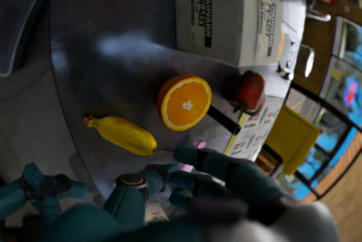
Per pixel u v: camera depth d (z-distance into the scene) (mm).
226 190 142
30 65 620
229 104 312
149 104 212
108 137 172
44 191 108
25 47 471
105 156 220
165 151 289
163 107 173
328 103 1891
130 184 130
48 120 915
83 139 184
